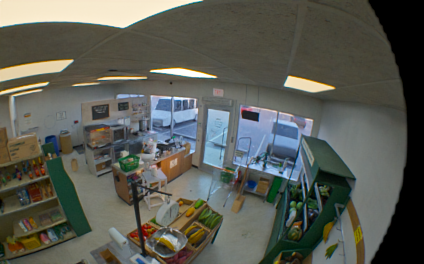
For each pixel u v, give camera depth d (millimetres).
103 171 4581
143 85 6097
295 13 182
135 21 422
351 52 138
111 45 729
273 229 2056
